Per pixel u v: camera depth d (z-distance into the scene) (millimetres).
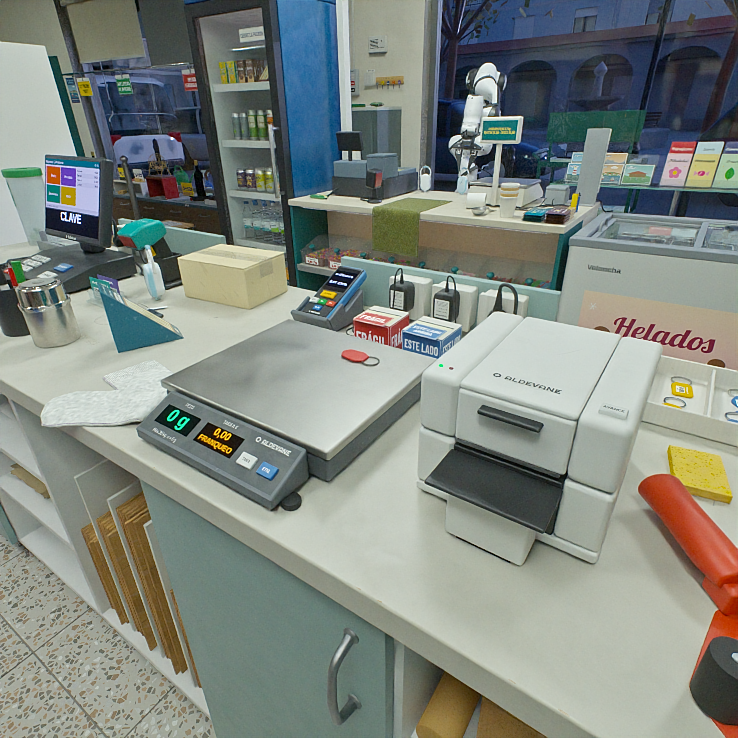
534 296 893
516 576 471
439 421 512
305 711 712
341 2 2410
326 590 496
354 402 649
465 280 959
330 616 555
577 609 440
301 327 879
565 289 1915
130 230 1175
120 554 1092
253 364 754
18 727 1188
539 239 2172
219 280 1129
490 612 439
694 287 1669
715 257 1603
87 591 1398
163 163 4962
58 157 1330
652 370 494
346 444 585
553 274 1916
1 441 1267
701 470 585
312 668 639
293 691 708
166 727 1176
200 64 2523
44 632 1398
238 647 767
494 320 614
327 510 554
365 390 676
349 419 613
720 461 600
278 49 2258
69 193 1317
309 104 2502
